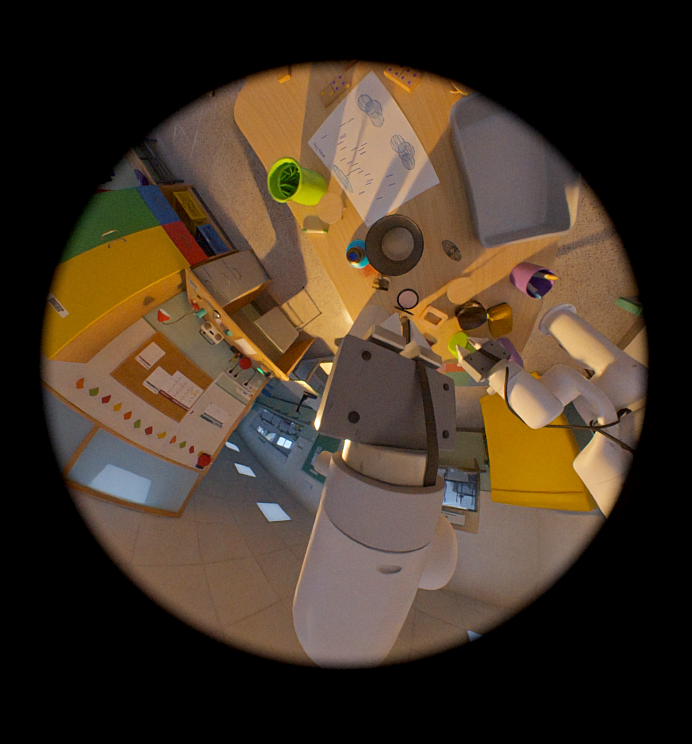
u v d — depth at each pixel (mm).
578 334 116
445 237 231
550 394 110
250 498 1791
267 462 3881
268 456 4066
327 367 1551
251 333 1592
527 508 753
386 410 71
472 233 195
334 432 60
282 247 981
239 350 1347
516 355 267
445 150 94
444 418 81
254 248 1043
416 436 70
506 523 806
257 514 1468
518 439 763
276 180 168
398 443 66
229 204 698
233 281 932
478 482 1445
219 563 454
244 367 1334
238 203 692
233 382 1415
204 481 1418
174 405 863
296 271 1145
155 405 715
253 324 1678
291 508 2163
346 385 69
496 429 1042
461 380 1368
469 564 685
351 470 59
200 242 908
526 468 577
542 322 217
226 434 1273
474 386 1349
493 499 695
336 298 1248
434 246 258
